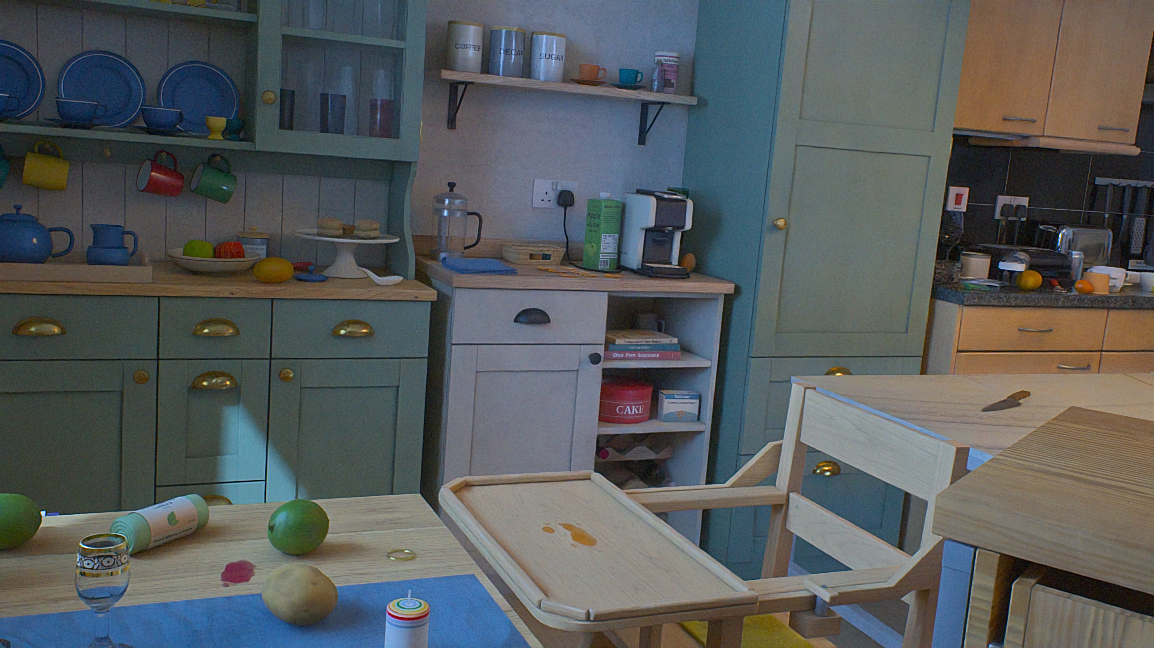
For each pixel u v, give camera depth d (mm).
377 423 2712
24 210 2690
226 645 1019
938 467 1392
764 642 1525
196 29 2771
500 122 3164
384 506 1433
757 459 1704
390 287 2686
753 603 1218
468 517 1387
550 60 3050
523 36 3019
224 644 1020
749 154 3059
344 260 2807
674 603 1173
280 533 1218
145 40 2729
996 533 844
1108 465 1004
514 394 2858
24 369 2366
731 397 3133
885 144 3094
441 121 3094
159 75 2756
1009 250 3586
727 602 1200
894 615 3056
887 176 3126
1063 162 4046
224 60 2810
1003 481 921
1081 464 1000
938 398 2619
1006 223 3959
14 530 1183
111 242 2545
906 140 3121
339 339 2628
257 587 1153
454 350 2761
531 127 3205
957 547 862
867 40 3017
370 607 1122
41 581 1130
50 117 2677
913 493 1442
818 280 3095
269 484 2623
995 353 3304
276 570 1085
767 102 2978
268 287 2529
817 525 1621
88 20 2672
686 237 3388
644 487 3287
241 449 2581
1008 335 3310
